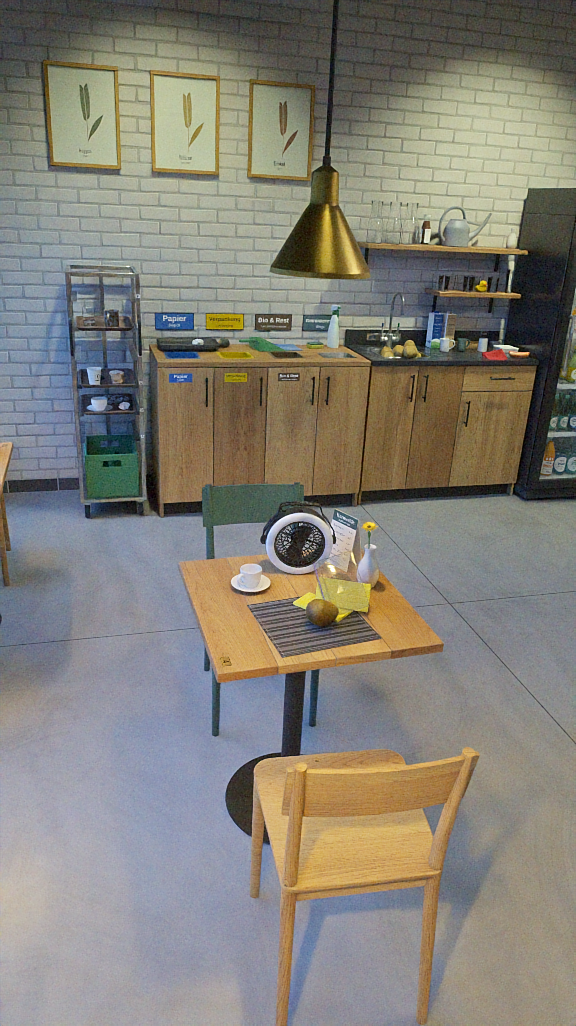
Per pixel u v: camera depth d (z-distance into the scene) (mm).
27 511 4383
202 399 4152
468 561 4047
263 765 1846
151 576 3707
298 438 4398
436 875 1571
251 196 4309
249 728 2670
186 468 4291
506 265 4887
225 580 2152
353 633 1912
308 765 1853
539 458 4767
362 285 4692
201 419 4197
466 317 4965
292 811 1405
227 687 2890
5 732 2583
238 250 4412
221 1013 1720
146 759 2495
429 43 4228
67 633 3188
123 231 4204
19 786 2351
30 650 3055
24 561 3789
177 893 2016
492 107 4461
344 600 2011
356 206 4484
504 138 4553
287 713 2201
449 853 2189
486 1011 1754
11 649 3055
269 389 4231
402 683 2971
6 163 3923
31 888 2006
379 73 4221
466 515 4665
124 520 4331
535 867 2155
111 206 4137
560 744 2670
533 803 2393
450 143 4483
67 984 1765
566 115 4595
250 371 4160
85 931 1897
